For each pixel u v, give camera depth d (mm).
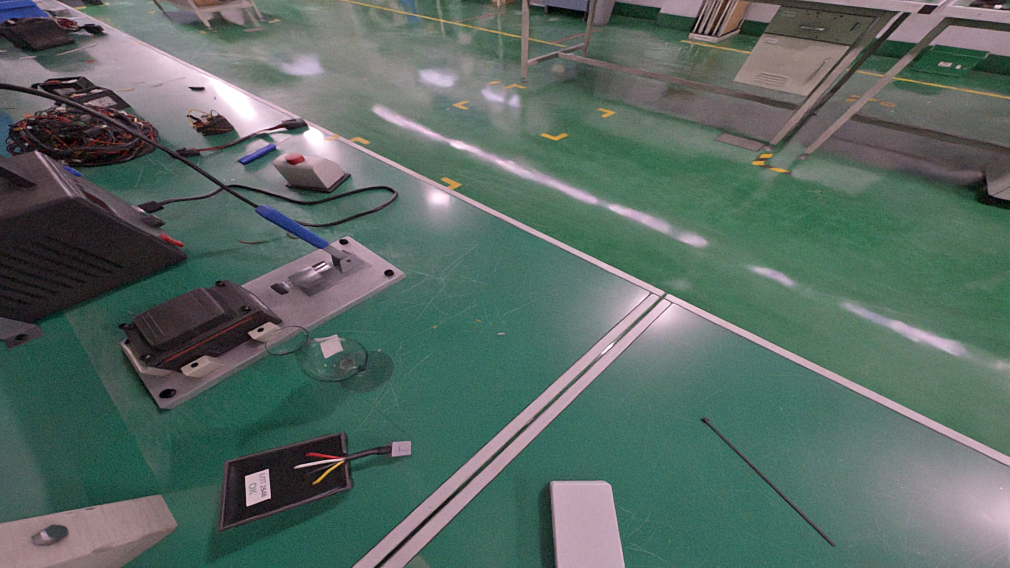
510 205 1647
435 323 332
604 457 253
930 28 2816
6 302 302
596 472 247
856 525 226
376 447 258
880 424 268
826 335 1163
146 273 363
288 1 4695
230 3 3800
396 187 484
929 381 1054
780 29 1564
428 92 2570
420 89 2609
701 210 1617
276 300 337
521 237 414
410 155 1960
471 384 291
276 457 213
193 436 264
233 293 301
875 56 3088
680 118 2266
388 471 248
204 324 269
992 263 1383
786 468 248
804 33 1527
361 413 275
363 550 218
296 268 366
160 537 219
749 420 271
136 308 345
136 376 297
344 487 211
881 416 272
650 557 215
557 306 345
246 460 207
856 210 1614
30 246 286
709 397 283
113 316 339
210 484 242
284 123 591
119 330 328
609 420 271
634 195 1698
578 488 226
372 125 2212
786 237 1490
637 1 3908
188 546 220
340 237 415
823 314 1220
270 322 305
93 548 182
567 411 276
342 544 220
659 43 3368
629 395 284
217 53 3202
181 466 250
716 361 304
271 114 643
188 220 437
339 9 4371
